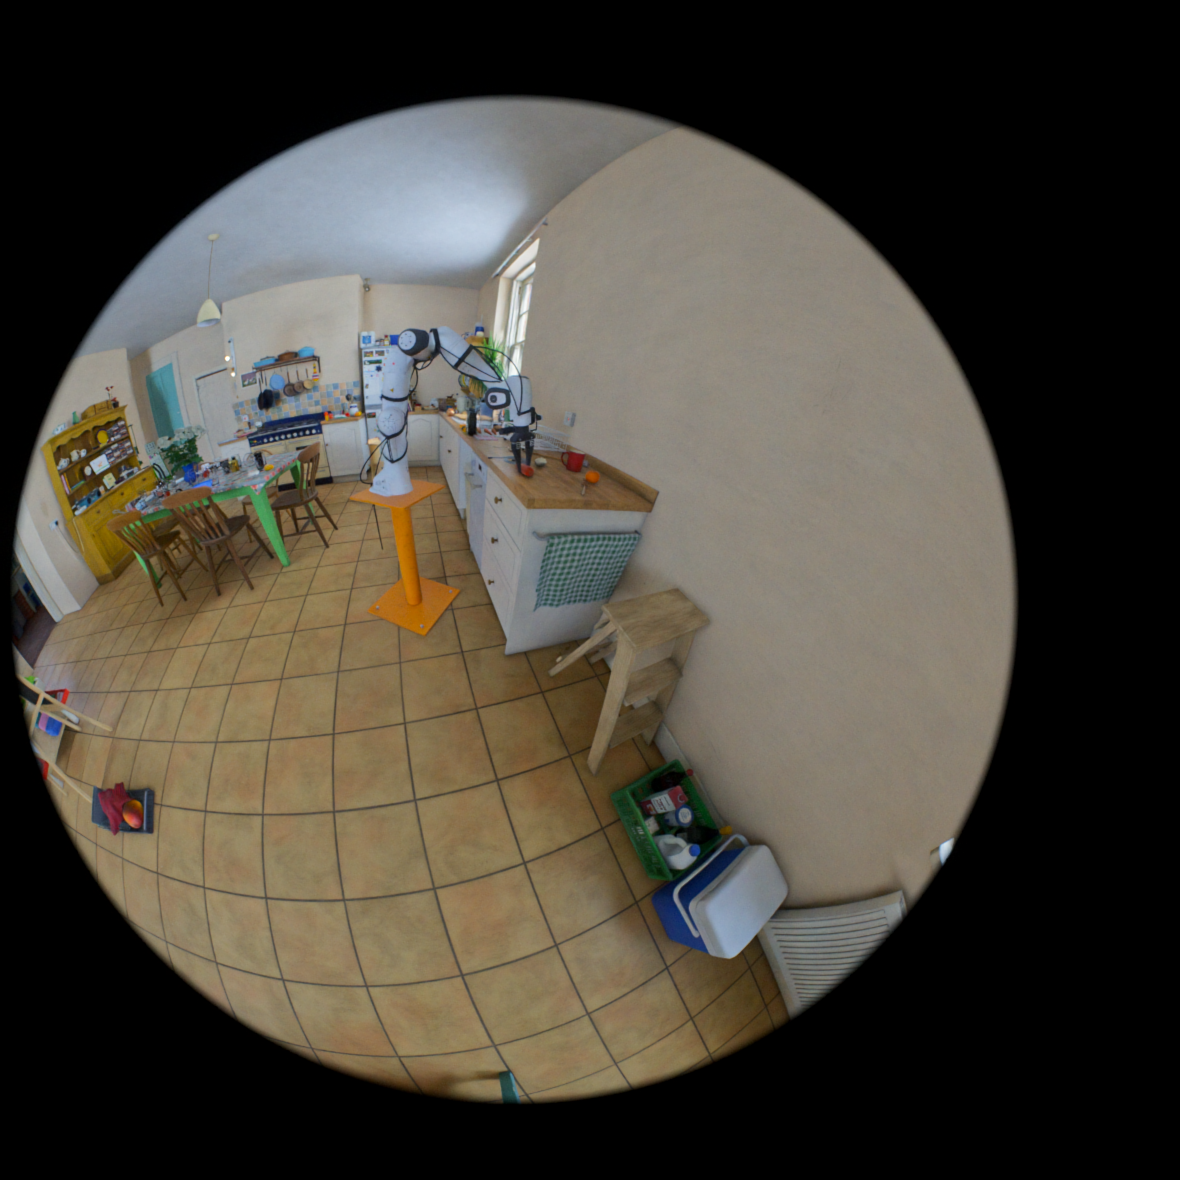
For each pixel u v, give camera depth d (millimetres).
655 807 802
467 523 2327
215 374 1877
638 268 626
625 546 1056
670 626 754
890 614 280
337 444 2806
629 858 731
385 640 1395
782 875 385
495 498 1117
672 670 908
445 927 512
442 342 691
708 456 723
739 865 473
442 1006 270
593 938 501
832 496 389
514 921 553
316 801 743
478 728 1111
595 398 1188
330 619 1439
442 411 3370
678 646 911
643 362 840
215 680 962
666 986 297
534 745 1081
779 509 542
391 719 1075
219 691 929
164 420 1745
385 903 536
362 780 854
